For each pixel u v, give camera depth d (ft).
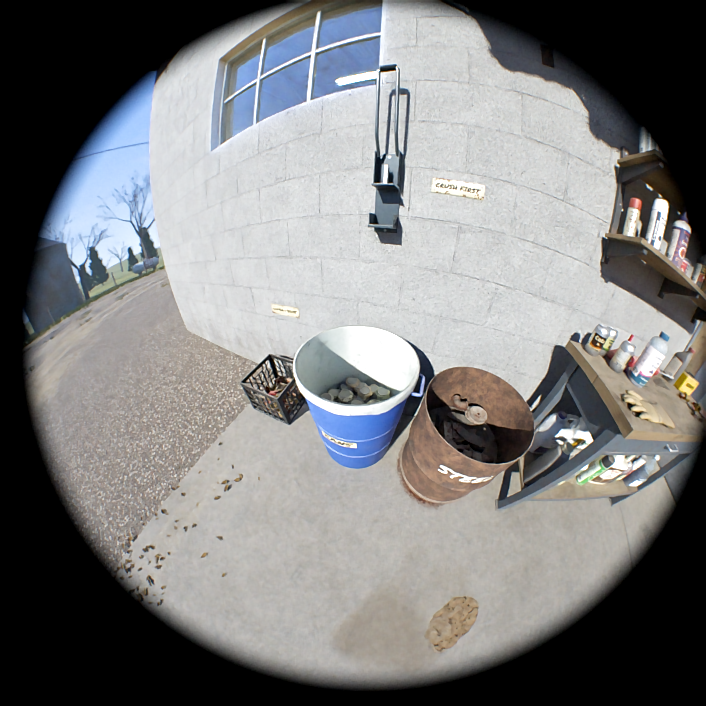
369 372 3.417
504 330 2.451
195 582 0.813
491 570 1.359
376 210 2.207
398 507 2.470
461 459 1.643
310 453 3.237
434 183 1.803
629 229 0.797
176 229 3.674
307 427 3.720
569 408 2.562
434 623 0.834
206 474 2.426
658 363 0.688
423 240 2.251
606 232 1.133
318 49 0.892
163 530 1.239
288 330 4.006
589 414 1.263
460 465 1.689
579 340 1.979
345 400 2.991
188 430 3.108
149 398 3.474
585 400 1.388
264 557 1.555
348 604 1.148
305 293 3.340
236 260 3.481
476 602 0.977
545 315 2.083
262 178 2.339
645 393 0.836
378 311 3.038
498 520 2.043
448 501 2.428
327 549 1.845
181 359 5.101
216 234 3.283
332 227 2.536
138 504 1.344
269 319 4.052
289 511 2.274
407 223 2.198
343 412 1.759
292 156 2.033
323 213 2.452
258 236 2.995
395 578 1.496
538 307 2.080
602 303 1.569
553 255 1.669
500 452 2.375
